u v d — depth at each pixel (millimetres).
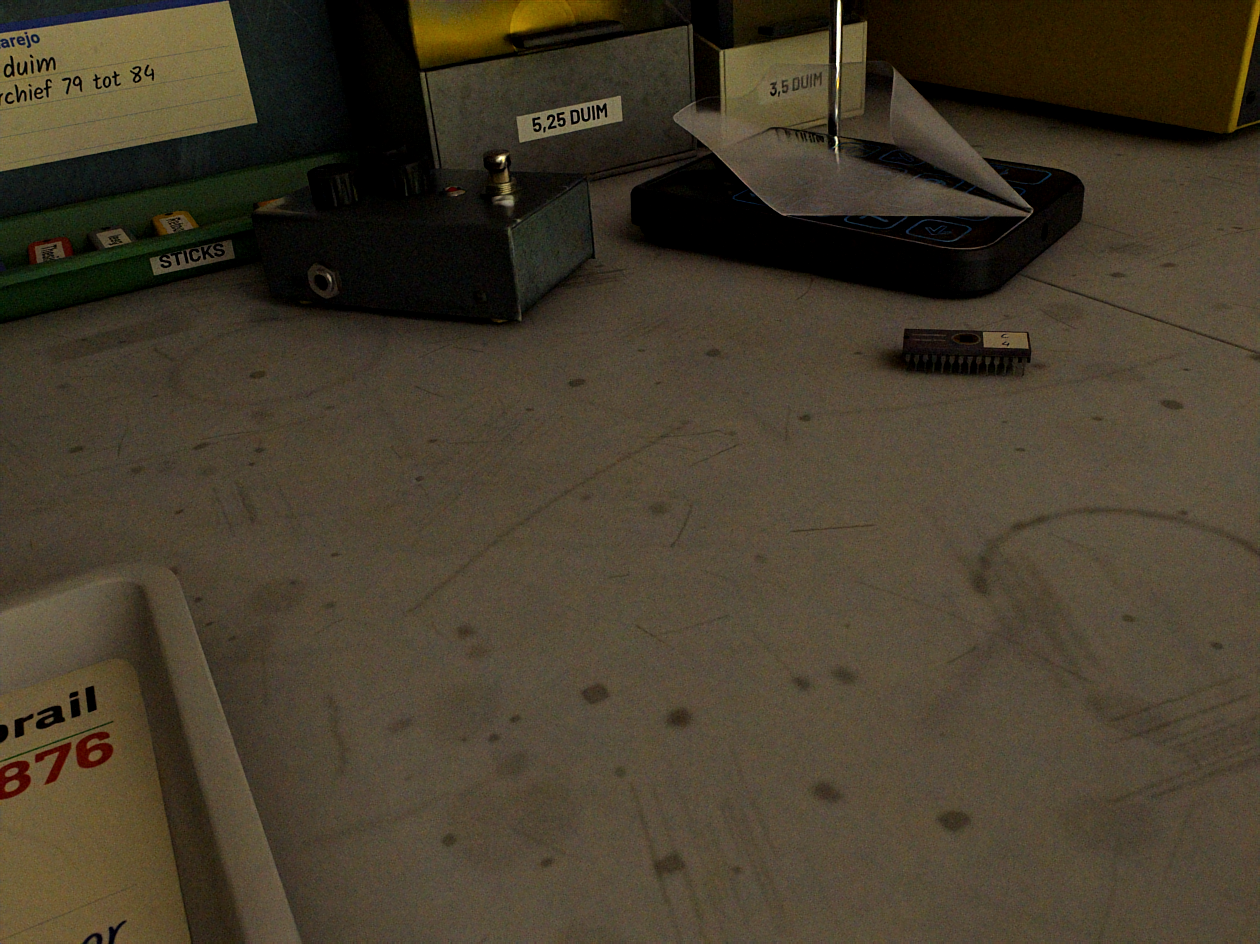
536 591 250
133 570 235
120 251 435
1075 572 239
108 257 434
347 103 559
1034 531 254
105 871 183
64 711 219
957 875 174
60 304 440
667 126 550
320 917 178
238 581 263
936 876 175
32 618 229
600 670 224
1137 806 183
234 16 515
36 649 230
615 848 185
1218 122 495
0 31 471
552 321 389
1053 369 325
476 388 346
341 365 371
